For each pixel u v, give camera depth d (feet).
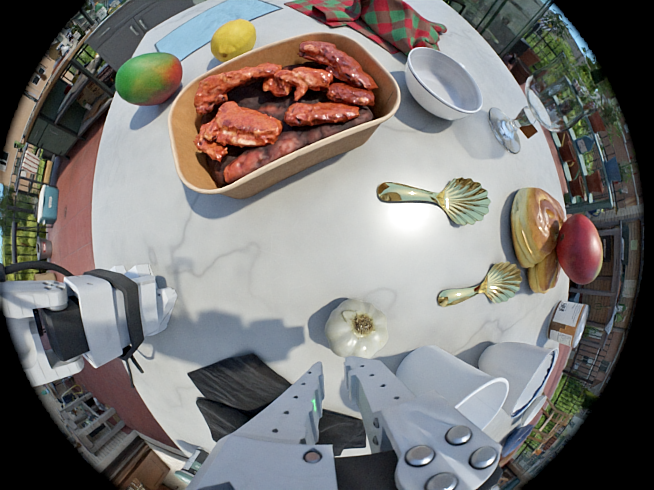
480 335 0.529
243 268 0.531
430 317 0.532
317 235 0.541
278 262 0.534
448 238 0.548
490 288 0.534
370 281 0.536
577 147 1.464
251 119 0.388
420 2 0.663
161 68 0.391
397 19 0.498
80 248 2.880
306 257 0.537
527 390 0.274
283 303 0.527
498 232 0.554
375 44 0.597
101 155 0.544
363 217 0.546
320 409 0.208
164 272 0.524
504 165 0.574
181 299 0.520
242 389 0.495
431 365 0.406
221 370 0.503
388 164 0.558
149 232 0.530
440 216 0.552
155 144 0.550
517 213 0.500
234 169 0.412
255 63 0.430
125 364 0.485
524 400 0.250
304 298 0.530
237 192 0.443
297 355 0.518
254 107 0.462
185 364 0.503
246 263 0.532
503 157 0.577
